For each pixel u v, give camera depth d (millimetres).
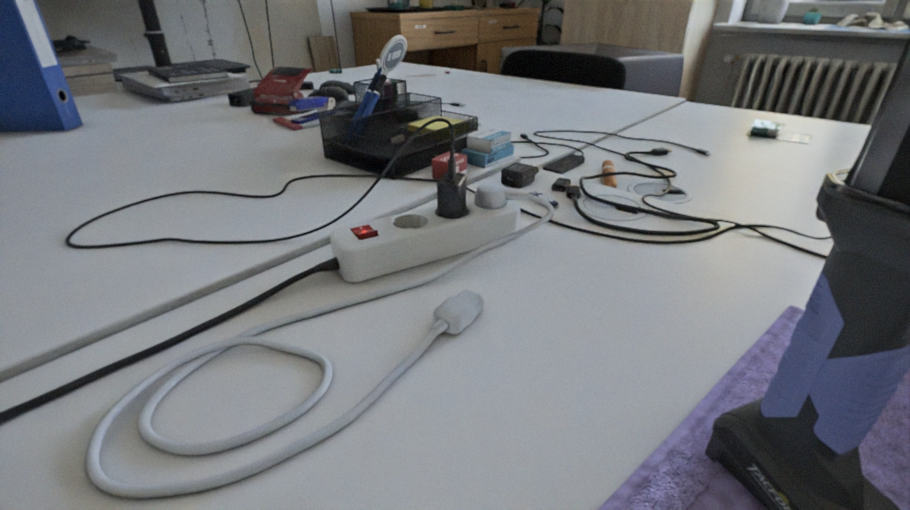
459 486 283
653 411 333
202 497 277
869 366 207
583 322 422
